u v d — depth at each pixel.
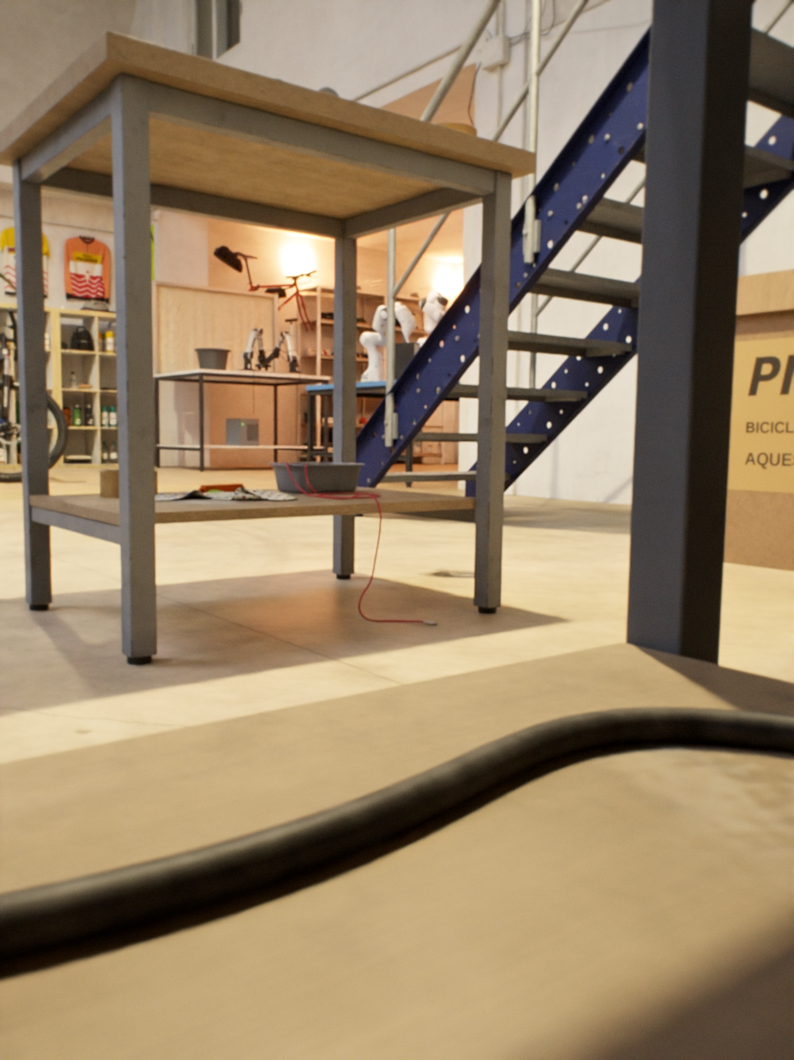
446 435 3.636
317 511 1.543
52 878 0.247
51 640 1.488
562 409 3.909
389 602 1.867
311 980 0.202
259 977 0.203
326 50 6.766
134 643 1.324
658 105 0.508
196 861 0.229
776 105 2.944
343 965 0.208
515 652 1.446
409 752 0.348
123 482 1.313
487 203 1.689
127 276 1.271
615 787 0.316
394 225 1.941
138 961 0.208
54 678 1.259
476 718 0.391
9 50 8.409
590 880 0.249
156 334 8.860
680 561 0.511
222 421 10.023
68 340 8.951
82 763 0.332
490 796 0.306
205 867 0.229
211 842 0.269
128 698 1.168
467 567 2.386
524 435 3.900
